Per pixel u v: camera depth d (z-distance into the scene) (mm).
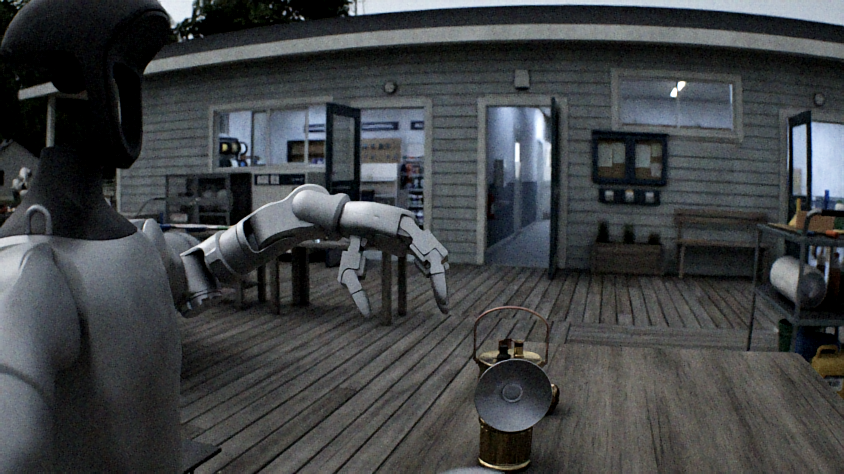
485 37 7303
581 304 5653
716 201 7177
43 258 301
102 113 383
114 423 361
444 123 8175
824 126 10777
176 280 648
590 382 897
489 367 604
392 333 4624
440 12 11592
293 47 8100
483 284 6735
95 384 349
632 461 621
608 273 7413
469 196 8185
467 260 8274
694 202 7270
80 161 402
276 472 2332
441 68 8104
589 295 6081
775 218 6934
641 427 714
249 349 4095
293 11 23495
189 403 3032
